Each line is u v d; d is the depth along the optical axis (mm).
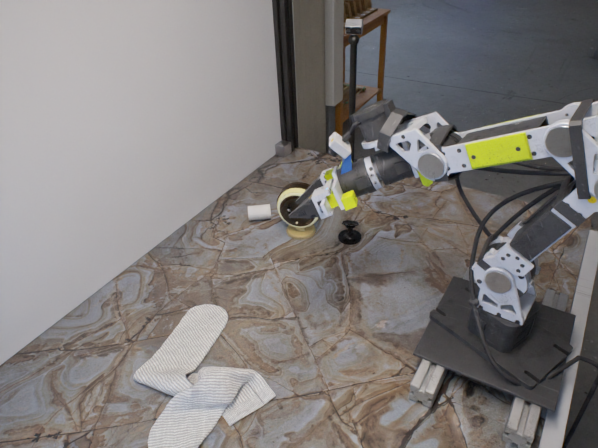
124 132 1029
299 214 840
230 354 931
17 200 869
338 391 857
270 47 1385
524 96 3867
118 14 939
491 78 4206
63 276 999
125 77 993
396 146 768
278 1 1331
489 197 1322
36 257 934
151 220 1171
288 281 1088
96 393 873
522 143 652
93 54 917
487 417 806
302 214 835
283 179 1441
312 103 2880
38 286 955
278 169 1489
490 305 815
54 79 865
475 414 811
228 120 1315
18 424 830
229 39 1229
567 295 963
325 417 818
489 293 804
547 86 4013
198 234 1241
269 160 1537
